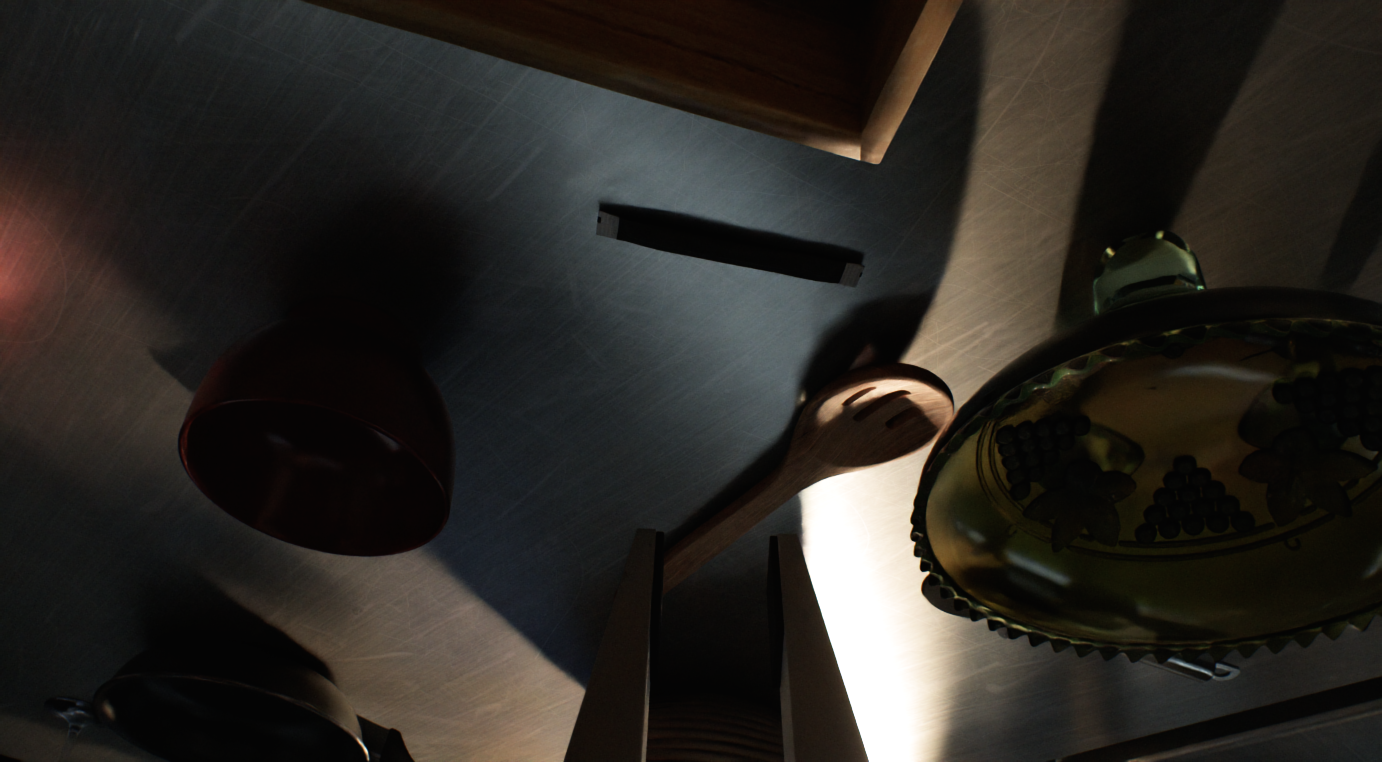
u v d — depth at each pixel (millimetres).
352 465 551
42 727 1004
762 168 426
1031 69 381
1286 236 425
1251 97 380
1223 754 793
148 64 417
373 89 415
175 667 771
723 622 715
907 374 477
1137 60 374
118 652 853
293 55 407
